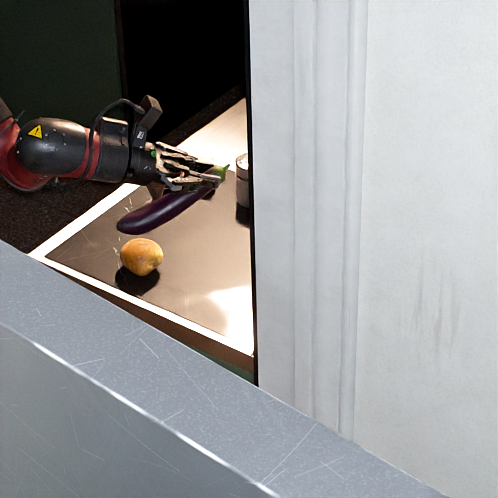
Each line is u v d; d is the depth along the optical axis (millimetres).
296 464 467
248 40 1695
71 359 517
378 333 1865
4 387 564
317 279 1844
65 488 570
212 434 480
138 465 513
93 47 4192
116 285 2401
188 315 2323
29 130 2065
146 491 519
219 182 2210
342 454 470
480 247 1670
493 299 1702
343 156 1695
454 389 1830
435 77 1576
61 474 566
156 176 2151
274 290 1912
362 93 1650
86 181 4348
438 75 1572
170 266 2444
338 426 1988
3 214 4201
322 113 1679
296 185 1757
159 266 2445
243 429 482
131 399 497
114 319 537
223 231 2532
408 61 1588
